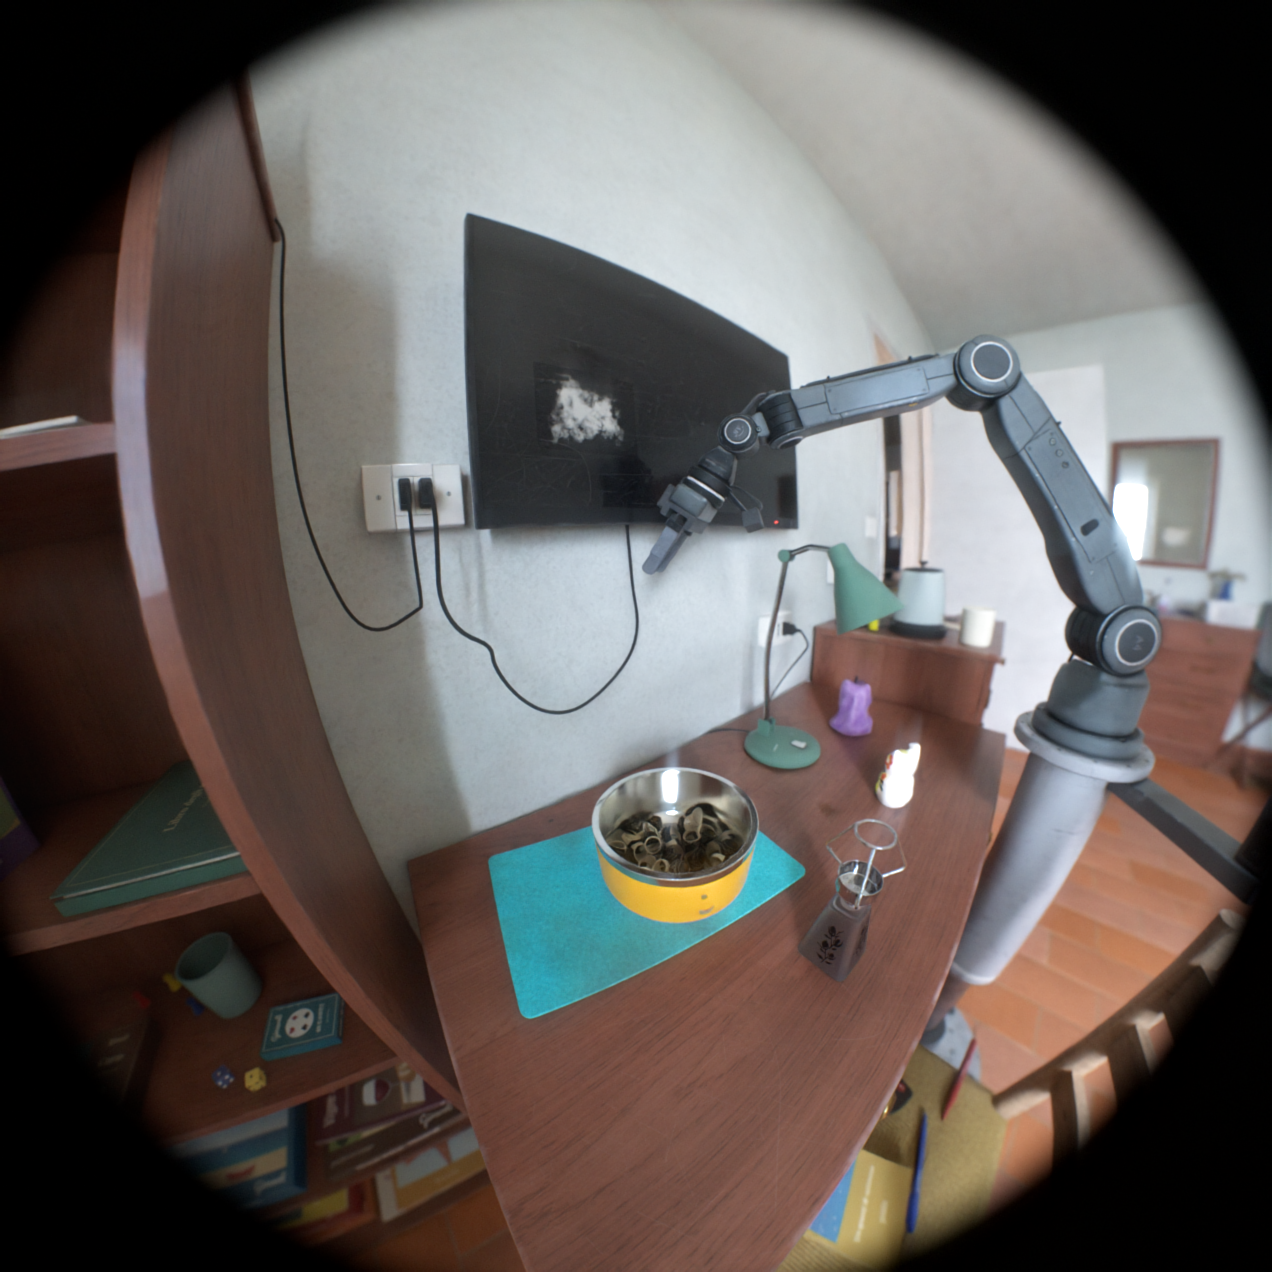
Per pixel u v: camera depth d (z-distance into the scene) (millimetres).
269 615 261
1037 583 1337
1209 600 871
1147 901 552
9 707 153
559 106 342
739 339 582
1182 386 826
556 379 408
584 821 535
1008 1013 493
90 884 109
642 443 500
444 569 442
